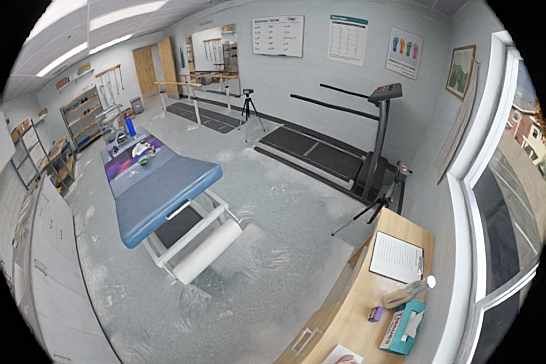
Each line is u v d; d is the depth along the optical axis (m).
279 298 1.194
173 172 0.988
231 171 2.241
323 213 1.780
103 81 2.898
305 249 1.502
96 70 2.521
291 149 2.303
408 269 0.579
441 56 0.951
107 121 2.135
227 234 0.968
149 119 3.739
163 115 3.811
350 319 0.478
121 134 1.365
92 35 1.043
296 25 1.856
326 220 1.718
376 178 1.718
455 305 0.264
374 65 1.633
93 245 1.319
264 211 1.806
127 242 0.577
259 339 0.952
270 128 3.051
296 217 1.752
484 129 0.450
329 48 1.847
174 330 0.925
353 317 0.482
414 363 0.227
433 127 1.331
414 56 1.208
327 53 1.914
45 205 0.801
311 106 2.592
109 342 0.627
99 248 1.314
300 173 2.214
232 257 1.446
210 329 0.982
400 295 0.404
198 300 1.146
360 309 0.501
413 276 0.549
